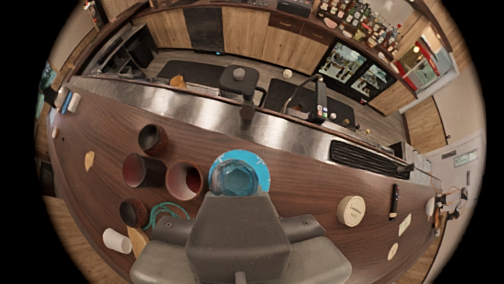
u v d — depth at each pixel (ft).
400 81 3.677
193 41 5.121
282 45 4.789
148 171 0.687
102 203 0.654
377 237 0.941
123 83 1.256
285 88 5.801
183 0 3.415
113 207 0.695
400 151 2.446
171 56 5.764
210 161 1.047
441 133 3.067
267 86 5.710
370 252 0.865
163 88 1.299
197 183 0.950
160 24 3.967
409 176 1.382
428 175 1.558
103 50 2.471
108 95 1.154
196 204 0.915
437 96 3.298
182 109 1.255
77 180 0.563
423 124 4.836
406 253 0.775
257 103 5.345
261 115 1.348
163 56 5.725
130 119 1.036
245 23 4.089
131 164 0.697
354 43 3.456
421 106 5.035
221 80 1.391
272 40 4.665
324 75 5.541
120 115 1.024
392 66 3.498
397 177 1.330
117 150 0.904
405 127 6.683
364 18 3.082
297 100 5.663
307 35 3.995
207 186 0.814
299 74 6.284
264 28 4.171
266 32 4.322
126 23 2.953
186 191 0.829
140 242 0.602
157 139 0.852
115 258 0.399
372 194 1.127
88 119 0.884
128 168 0.664
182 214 0.864
